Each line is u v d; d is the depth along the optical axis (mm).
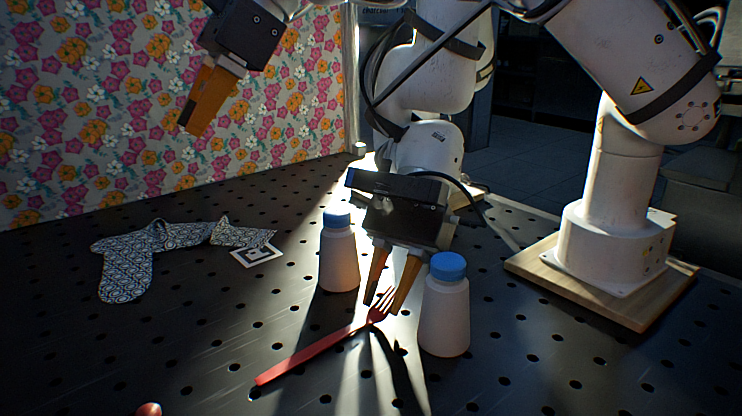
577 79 4382
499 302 586
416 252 547
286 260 690
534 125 4858
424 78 541
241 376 471
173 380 466
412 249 551
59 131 796
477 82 734
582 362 484
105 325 550
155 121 891
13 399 444
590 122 4965
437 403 436
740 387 448
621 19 398
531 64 5132
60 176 819
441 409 429
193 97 508
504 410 427
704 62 407
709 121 429
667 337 519
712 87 419
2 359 496
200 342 520
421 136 585
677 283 594
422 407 432
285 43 1021
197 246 734
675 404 431
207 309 578
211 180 1011
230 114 988
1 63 719
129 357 498
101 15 784
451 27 485
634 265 573
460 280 470
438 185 488
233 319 559
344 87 1144
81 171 838
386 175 519
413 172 560
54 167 809
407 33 3317
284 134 1091
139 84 852
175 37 873
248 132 1026
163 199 920
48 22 740
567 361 486
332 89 1137
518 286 619
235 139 1013
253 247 725
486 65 723
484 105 3895
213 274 663
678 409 425
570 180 3295
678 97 413
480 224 544
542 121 5027
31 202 805
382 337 525
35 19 728
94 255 710
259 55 450
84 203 857
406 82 553
